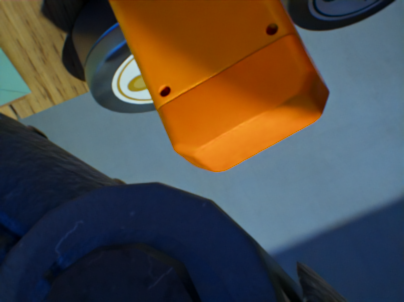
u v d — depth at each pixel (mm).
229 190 845
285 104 319
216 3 339
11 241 73
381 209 819
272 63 324
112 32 425
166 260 66
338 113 862
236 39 331
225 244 66
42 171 77
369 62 879
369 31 892
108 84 445
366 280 795
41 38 453
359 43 889
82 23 442
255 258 65
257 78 324
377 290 791
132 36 348
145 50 344
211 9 339
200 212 67
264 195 838
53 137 889
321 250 811
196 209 67
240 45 330
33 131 86
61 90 498
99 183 78
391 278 793
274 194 837
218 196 844
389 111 856
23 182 76
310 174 841
